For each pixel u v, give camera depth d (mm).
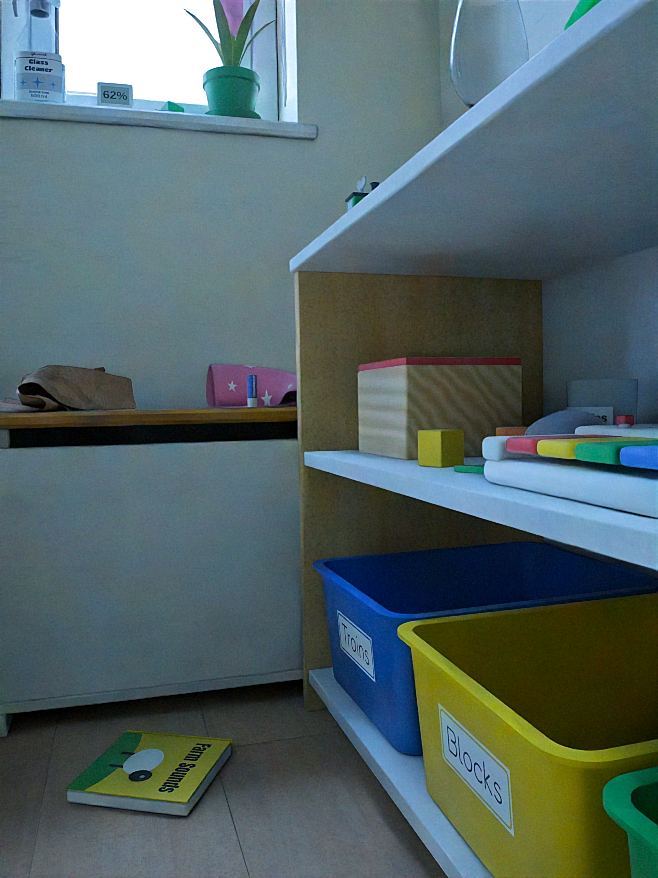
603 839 427
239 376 1199
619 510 406
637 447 388
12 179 1219
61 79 1254
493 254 872
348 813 735
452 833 596
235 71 1299
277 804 754
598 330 941
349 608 840
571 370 1001
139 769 797
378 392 861
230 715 979
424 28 1421
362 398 912
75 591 934
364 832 700
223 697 1040
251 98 1332
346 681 886
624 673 732
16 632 915
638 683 736
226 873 640
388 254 863
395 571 987
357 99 1388
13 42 1349
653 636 743
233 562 991
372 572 977
